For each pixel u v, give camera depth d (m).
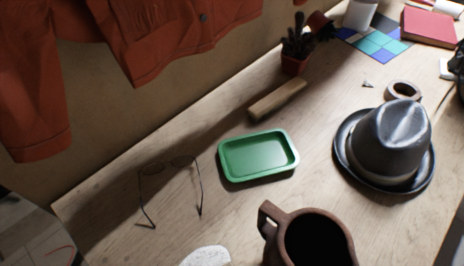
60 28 0.317
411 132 0.544
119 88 0.543
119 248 0.510
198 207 0.562
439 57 0.882
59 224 1.272
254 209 0.559
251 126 0.697
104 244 0.514
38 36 0.283
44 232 1.248
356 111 0.709
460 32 0.977
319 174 0.610
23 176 0.491
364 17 0.928
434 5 1.035
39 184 0.527
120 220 0.544
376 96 0.766
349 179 0.601
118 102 0.561
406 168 0.557
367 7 0.899
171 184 0.595
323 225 0.402
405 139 0.531
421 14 0.994
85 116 0.519
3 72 0.269
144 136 0.685
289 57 0.760
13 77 0.278
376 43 0.926
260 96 0.766
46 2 0.273
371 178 0.586
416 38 0.925
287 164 0.622
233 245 0.514
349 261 0.339
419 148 0.523
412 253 0.503
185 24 0.423
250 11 0.528
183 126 0.698
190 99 0.742
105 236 0.524
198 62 0.679
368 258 0.498
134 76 0.403
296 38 0.763
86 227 0.534
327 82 0.803
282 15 0.849
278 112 0.728
